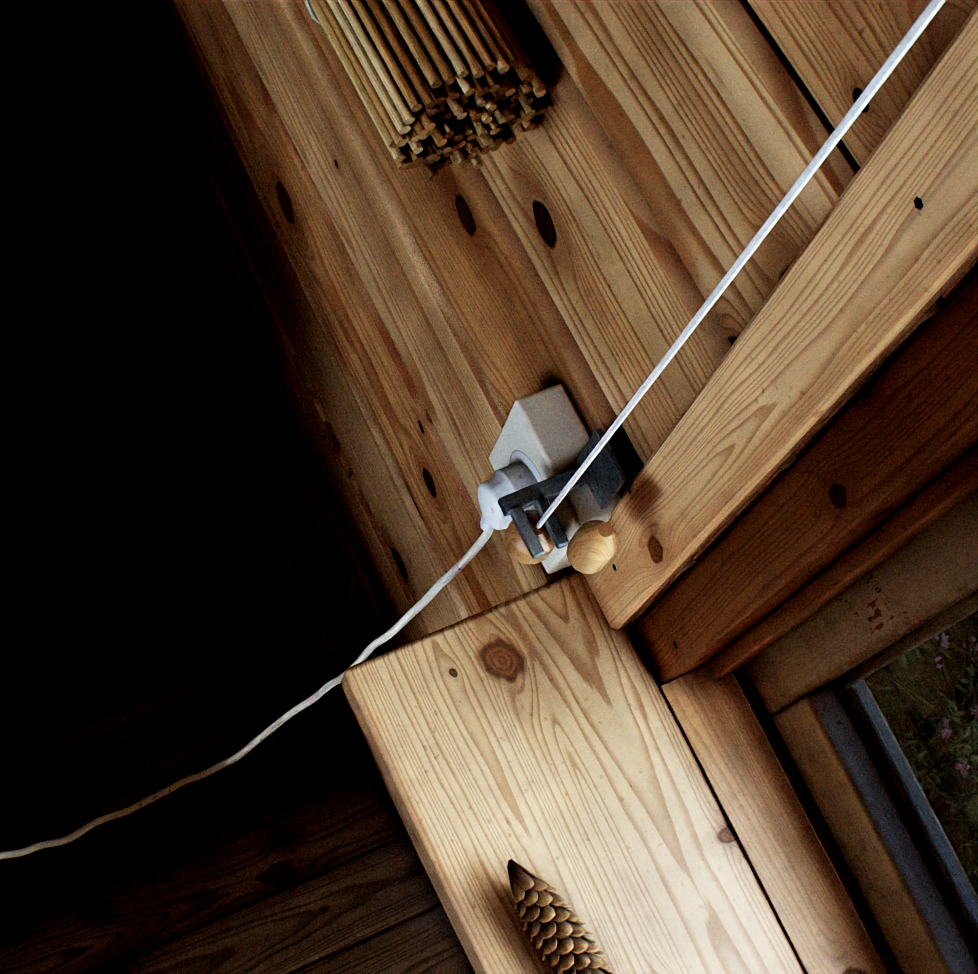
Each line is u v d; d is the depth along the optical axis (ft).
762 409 1.909
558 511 2.562
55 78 6.462
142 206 6.161
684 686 2.693
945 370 1.584
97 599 5.558
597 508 2.511
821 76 1.582
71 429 5.809
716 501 2.129
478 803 2.533
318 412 4.431
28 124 6.337
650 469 2.301
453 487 3.439
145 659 5.505
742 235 1.868
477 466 3.217
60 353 5.930
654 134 1.978
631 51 1.947
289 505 5.424
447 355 3.131
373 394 3.789
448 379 3.183
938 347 1.581
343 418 4.171
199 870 5.232
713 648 2.512
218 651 5.575
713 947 2.508
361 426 4.016
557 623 2.695
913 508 1.896
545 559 2.715
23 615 5.474
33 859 5.122
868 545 2.033
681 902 2.530
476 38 2.081
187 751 5.399
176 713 5.447
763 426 1.923
